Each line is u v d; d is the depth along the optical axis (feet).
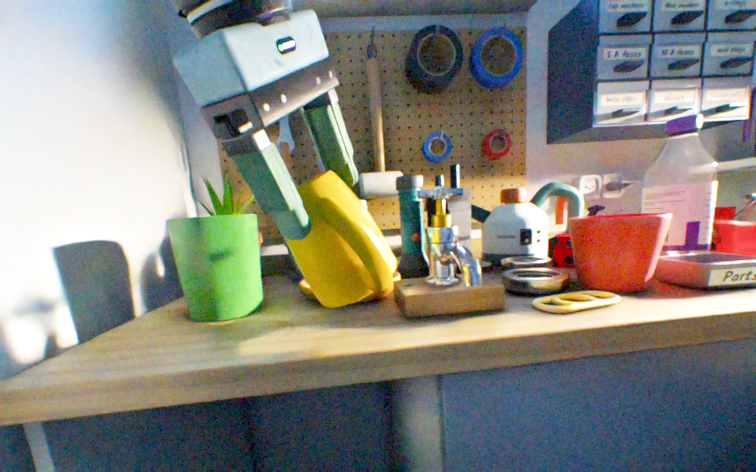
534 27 2.426
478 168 2.489
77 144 1.355
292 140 2.171
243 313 1.373
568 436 1.081
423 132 2.405
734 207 2.269
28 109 1.152
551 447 1.082
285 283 2.100
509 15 2.395
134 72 1.792
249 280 1.367
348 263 0.867
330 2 2.132
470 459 1.059
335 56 2.262
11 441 1.000
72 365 0.979
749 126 2.344
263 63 0.601
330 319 1.246
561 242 1.900
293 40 0.661
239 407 2.535
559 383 1.044
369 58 2.176
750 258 1.305
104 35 1.578
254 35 0.580
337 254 0.856
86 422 1.118
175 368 0.900
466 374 1.006
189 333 1.205
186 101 2.283
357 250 0.755
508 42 2.194
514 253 2.057
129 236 1.629
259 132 0.638
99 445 1.164
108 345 1.138
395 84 2.331
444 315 1.189
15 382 0.887
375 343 0.971
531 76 2.483
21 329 1.060
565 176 2.641
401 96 2.348
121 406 0.876
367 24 2.313
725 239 1.863
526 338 0.960
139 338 1.190
